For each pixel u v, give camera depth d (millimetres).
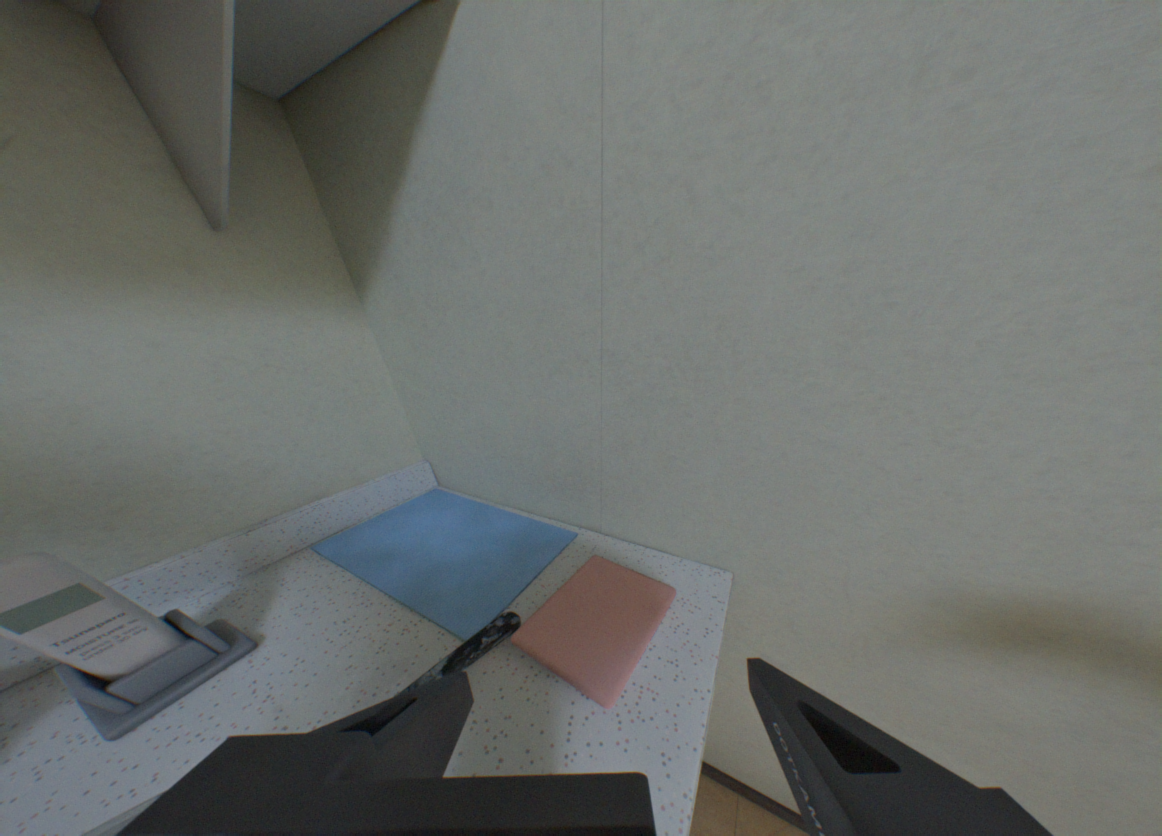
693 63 151
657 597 269
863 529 235
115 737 189
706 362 222
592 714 200
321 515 362
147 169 220
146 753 184
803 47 135
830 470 223
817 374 196
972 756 306
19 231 190
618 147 181
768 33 137
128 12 175
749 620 345
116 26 184
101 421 231
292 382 320
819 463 224
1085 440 160
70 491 228
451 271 276
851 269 165
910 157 138
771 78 143
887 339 173
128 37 185
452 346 324
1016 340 152
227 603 286
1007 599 216
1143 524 167
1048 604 207
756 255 179
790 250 171
